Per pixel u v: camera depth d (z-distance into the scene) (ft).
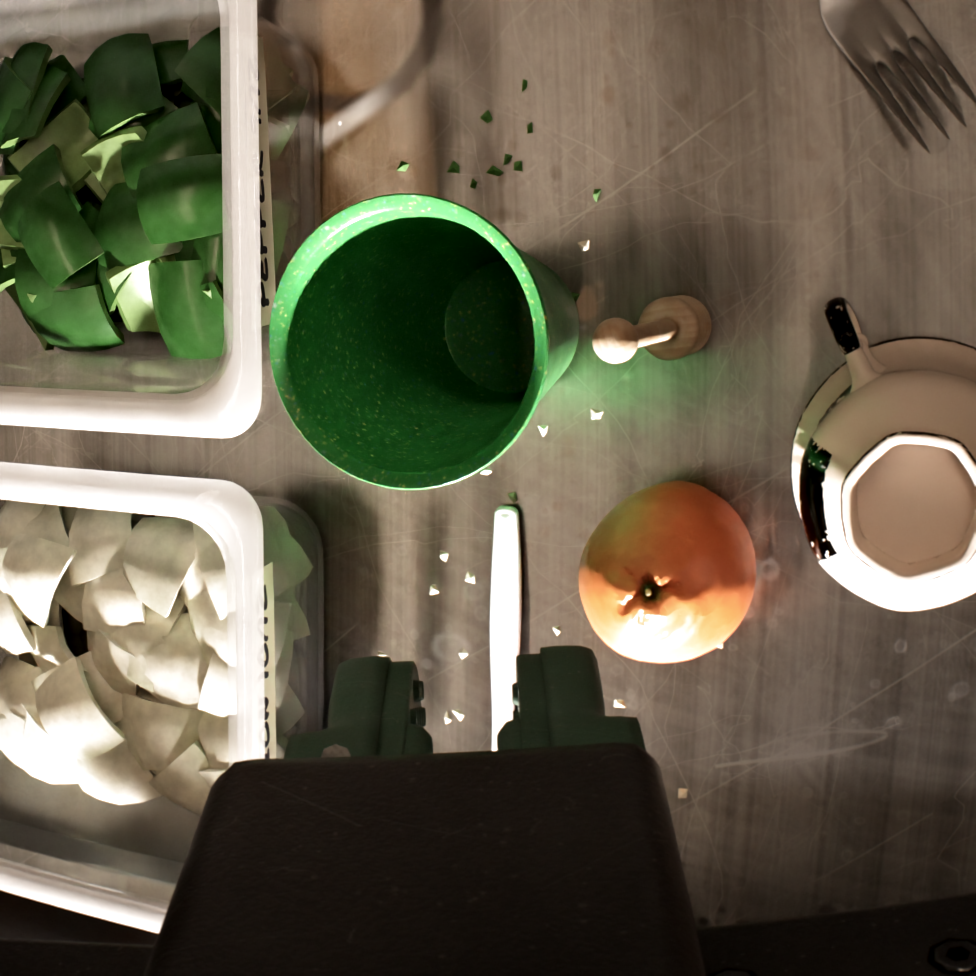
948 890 1.300
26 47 1.764
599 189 1.531
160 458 1.807
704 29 1.477
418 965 0.224
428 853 0.261
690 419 1.477
